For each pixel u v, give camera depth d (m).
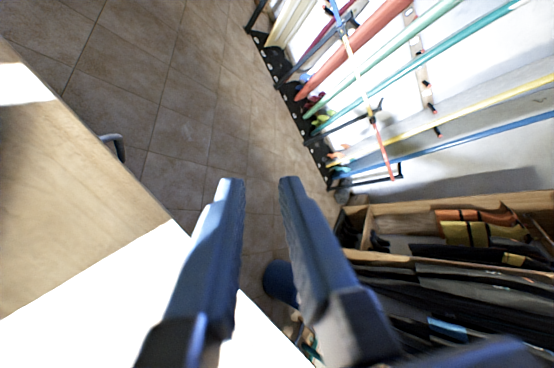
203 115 1.138
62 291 0.107
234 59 1.461
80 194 0.120
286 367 0.223
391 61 1.695
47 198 0.110
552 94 1.153
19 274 0.097
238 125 1.350
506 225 1.394
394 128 1.746
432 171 2.063
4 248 0.096
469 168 1.852
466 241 1.509
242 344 0.185
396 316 1.162
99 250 0.122
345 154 2.101
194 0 1.266
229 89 1.353
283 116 1.856
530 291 0.908
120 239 0.131
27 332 0.096
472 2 1.269
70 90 0.705
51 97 0.119
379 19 1.230
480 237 1.423
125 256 0.131
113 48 0.841
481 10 1.268
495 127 1.198
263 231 1.331
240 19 1.627
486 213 1.454
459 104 1.296
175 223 0.160
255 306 0.206
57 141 0.117
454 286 1.071
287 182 0.072
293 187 0.068
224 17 1.469
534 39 1.221
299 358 0.243
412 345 1.078
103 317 0.117
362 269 1.657
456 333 0.912
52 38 0.696
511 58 1.317
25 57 0.635
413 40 1.518
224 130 1.241
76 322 0.109
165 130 0.946
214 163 1.130
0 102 0.104
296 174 1.826
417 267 1.257
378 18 1.214
